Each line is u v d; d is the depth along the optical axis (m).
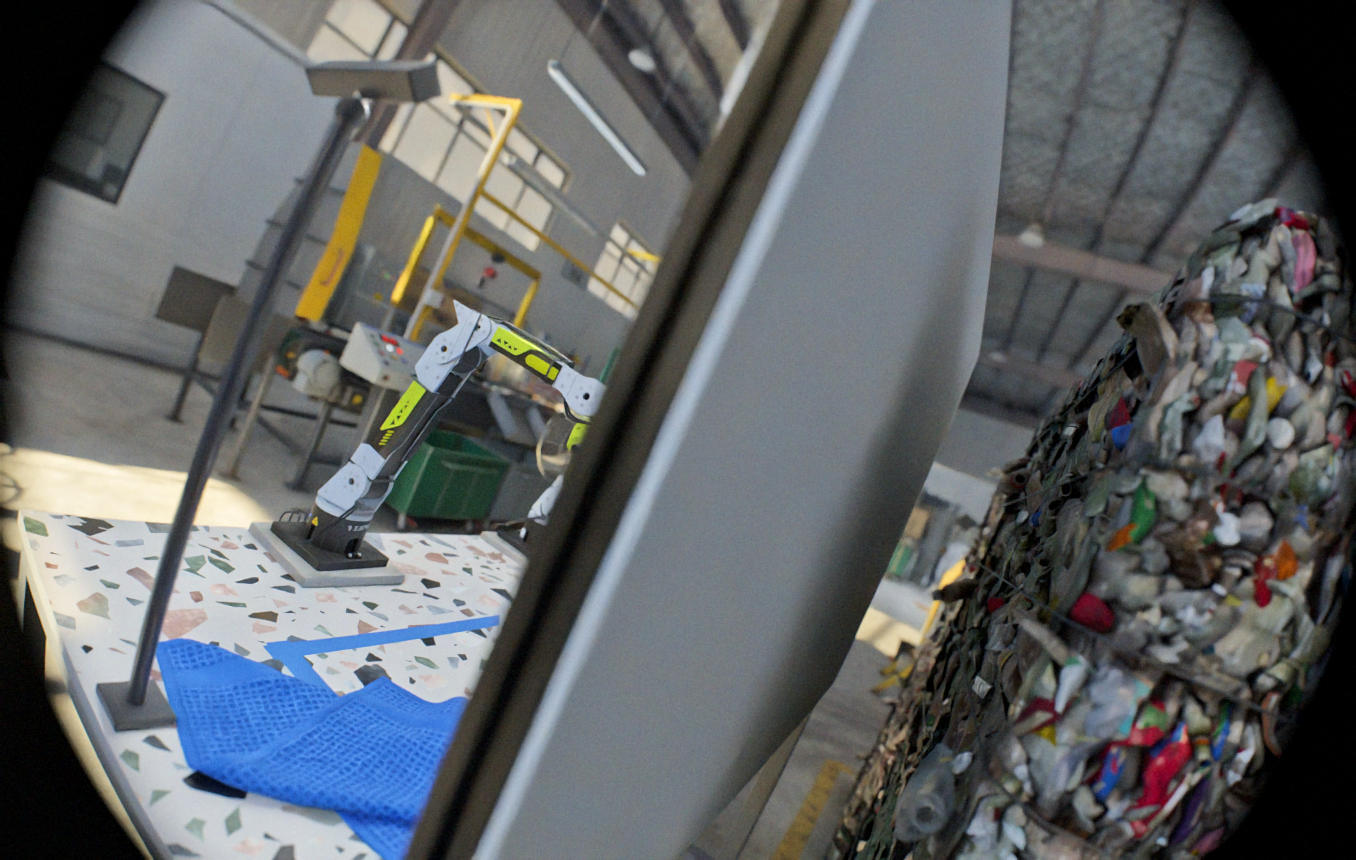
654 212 16.038
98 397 3.088
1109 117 9.055
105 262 3.700
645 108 13.822
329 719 0.588
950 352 0.918
